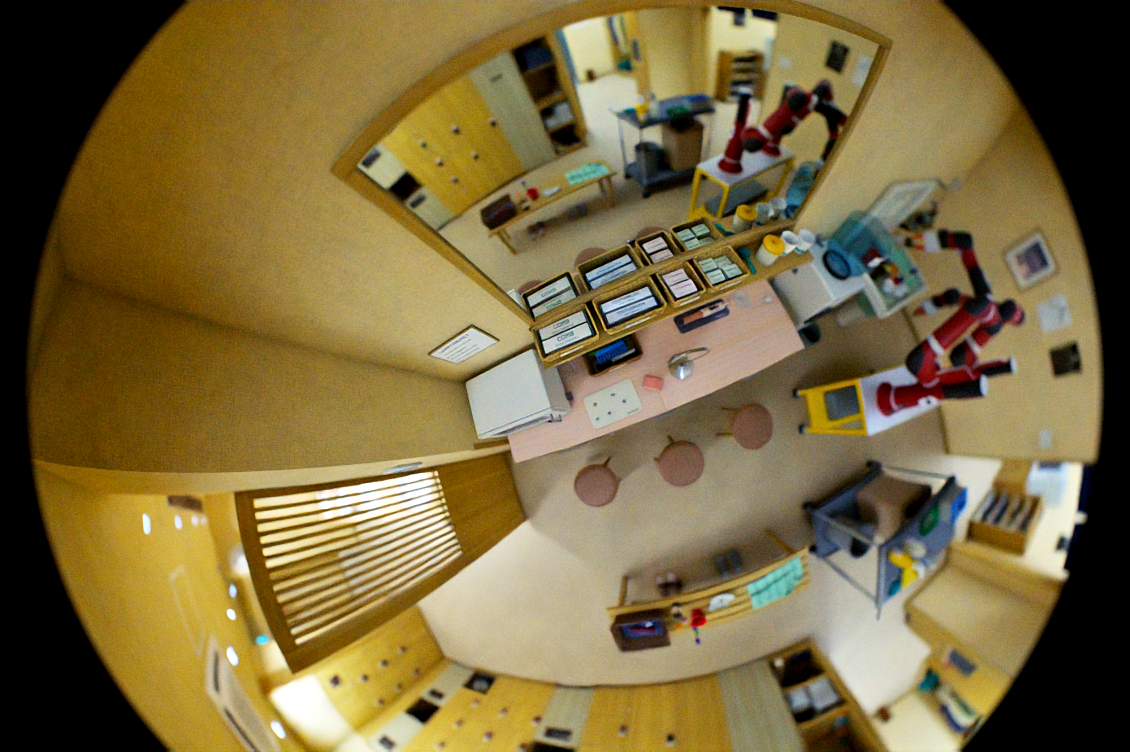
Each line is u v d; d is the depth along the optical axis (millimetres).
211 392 177
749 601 920
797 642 860
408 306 514
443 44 89
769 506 1329
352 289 380
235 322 232
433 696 1231
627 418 1066
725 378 940
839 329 1266
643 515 1662
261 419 283
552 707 1160
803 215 517
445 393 984
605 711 1021
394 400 708
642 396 1058
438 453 813
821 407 1135
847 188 351
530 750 647
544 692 1381
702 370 982
